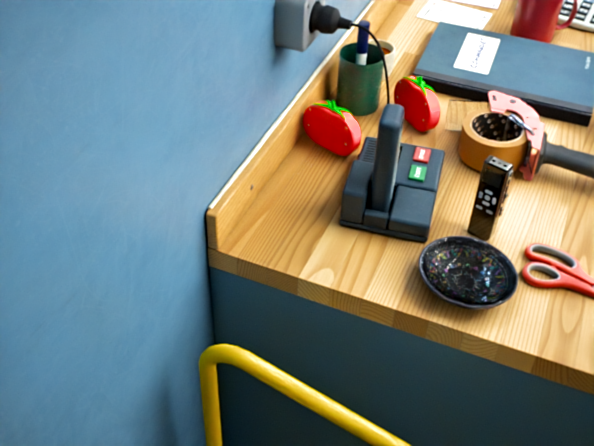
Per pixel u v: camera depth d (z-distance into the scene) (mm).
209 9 790
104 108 657
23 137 565
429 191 1018
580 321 901
